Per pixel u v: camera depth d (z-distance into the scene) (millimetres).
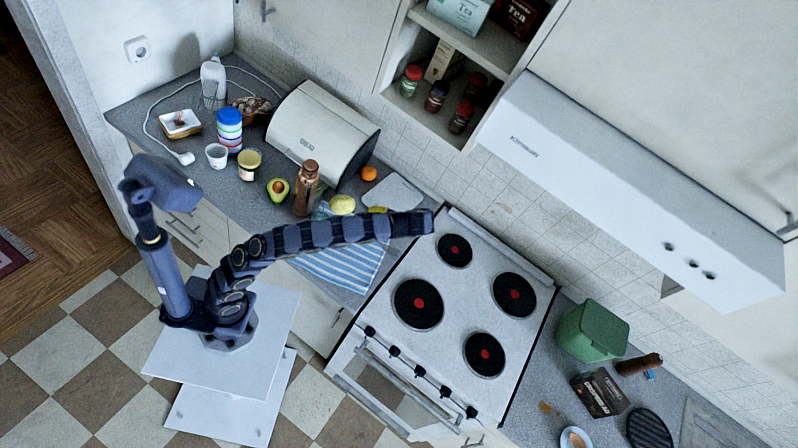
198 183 1395
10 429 1609
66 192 2167
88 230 2095
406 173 1672
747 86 633
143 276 2051
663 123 731
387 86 1077
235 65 1746
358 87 1529
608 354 1335
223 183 1423
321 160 1492
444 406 1404
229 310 954
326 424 1931
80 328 1856
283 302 1290
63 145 2303
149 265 752
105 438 1676
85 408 1709
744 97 644
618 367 1466
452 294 1445
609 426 1350
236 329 1032
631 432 1342
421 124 1041
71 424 1669
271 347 1208
